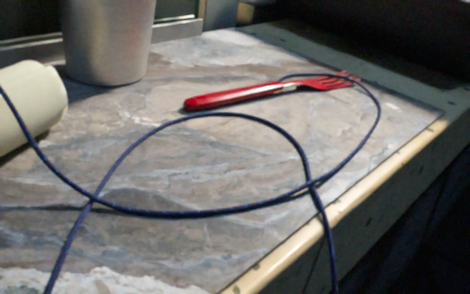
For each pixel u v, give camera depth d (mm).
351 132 346
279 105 372
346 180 285
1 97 237
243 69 436
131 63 358
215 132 316
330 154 311
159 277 195
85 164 261
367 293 1072
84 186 243
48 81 267
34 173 246
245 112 351
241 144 306
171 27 476
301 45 544
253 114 350
